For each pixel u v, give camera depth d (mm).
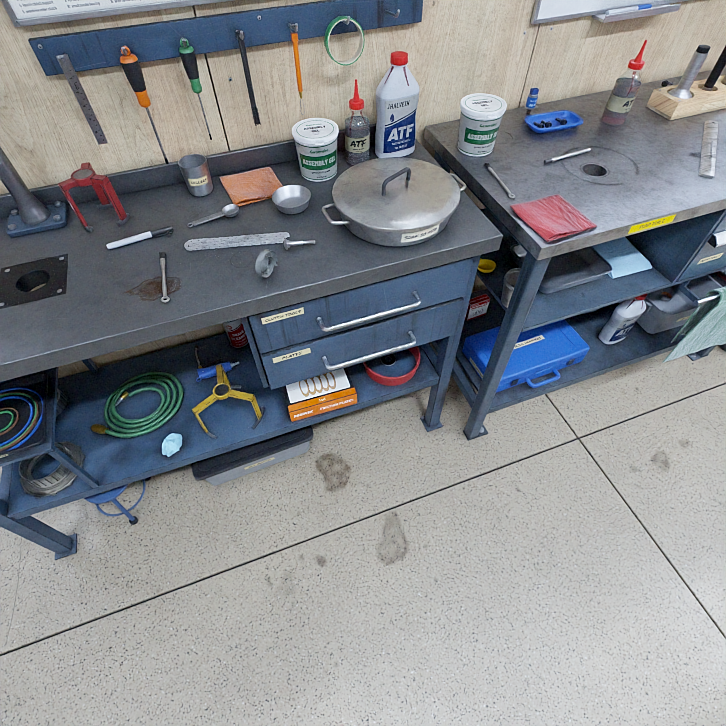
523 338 1571
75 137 975
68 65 837
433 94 1182
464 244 948
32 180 1008
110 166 1042
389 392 1380
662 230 1251
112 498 1355
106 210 1041
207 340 1518
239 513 1491
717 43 1373
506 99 1267
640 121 1224
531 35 1155
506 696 1186
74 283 891
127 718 1169
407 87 1038
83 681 1219
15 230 980
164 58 910
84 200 1060
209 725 1158
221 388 1248
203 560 1403
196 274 902
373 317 981
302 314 955
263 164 1144
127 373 1438
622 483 1534
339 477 1562
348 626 1288
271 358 1029
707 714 1158
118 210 982
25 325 824
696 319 1440
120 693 1202
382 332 1100
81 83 908
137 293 871
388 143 1123
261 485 1548
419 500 1509
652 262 1310
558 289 1240
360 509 1493
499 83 1223
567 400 1739
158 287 880
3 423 1065
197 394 1385
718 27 1332
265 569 1384
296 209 1002
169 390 1384
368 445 1635
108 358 1473
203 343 1510
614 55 1281
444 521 1465
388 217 905
